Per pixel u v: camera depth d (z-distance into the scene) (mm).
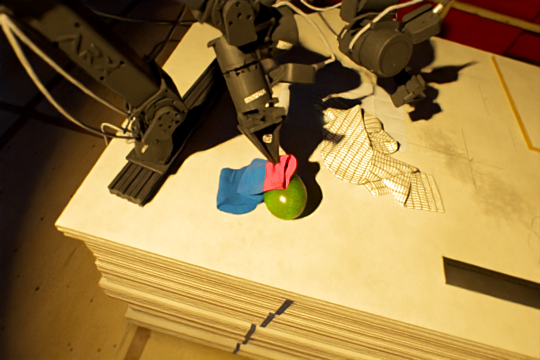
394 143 660
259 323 704
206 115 640
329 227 545
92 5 2120
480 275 535
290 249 510
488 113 817
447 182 651
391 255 533
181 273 563
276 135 480
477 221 605
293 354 953
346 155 624
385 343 627
